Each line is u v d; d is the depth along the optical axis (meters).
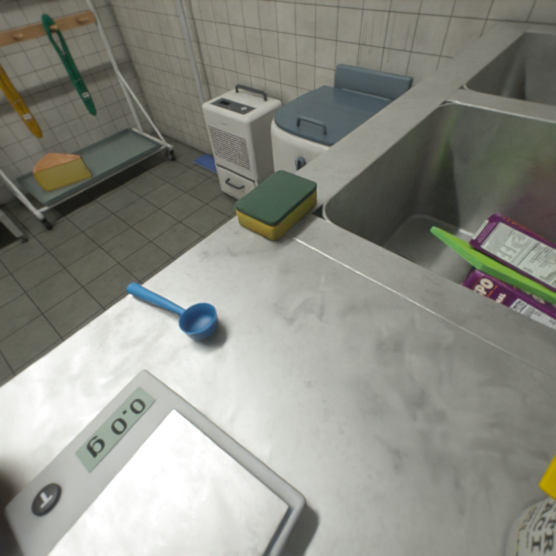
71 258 1.719
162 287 0.361
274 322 0.321
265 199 0.400
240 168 1.692
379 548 0.206
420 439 0.244
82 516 0.204
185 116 2.226
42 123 2.051
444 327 0.304
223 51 1.641
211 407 0.271
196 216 1.873
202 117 2.103
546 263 0.513
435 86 0.658
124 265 1.656
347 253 0.374
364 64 1.219
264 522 0.195
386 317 0.315
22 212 2.026
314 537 0.212
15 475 0.249
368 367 0.284
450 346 0.291
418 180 0.712
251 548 0.188
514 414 0.251
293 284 0.350
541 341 0.288
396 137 0.537
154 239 1.770
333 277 0.353
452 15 0.966
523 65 0.870
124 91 2.139
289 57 1.412
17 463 0.254
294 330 0.313
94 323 0.336
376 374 0.279
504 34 0.828
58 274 1.649
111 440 0.240
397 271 0.352
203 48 1.721
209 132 1.679
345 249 0.379
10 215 2.014
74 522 0.207
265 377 0.285
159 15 1.792
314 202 0.427
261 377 0.285
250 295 0.345
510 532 0.203
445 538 0.207
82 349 0.317
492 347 0.287
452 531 0.209
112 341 0.320
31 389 0.293
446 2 0.958
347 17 1.159
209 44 1.676
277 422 0.260
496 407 0.255
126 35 2.108
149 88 2.312
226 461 0.218
